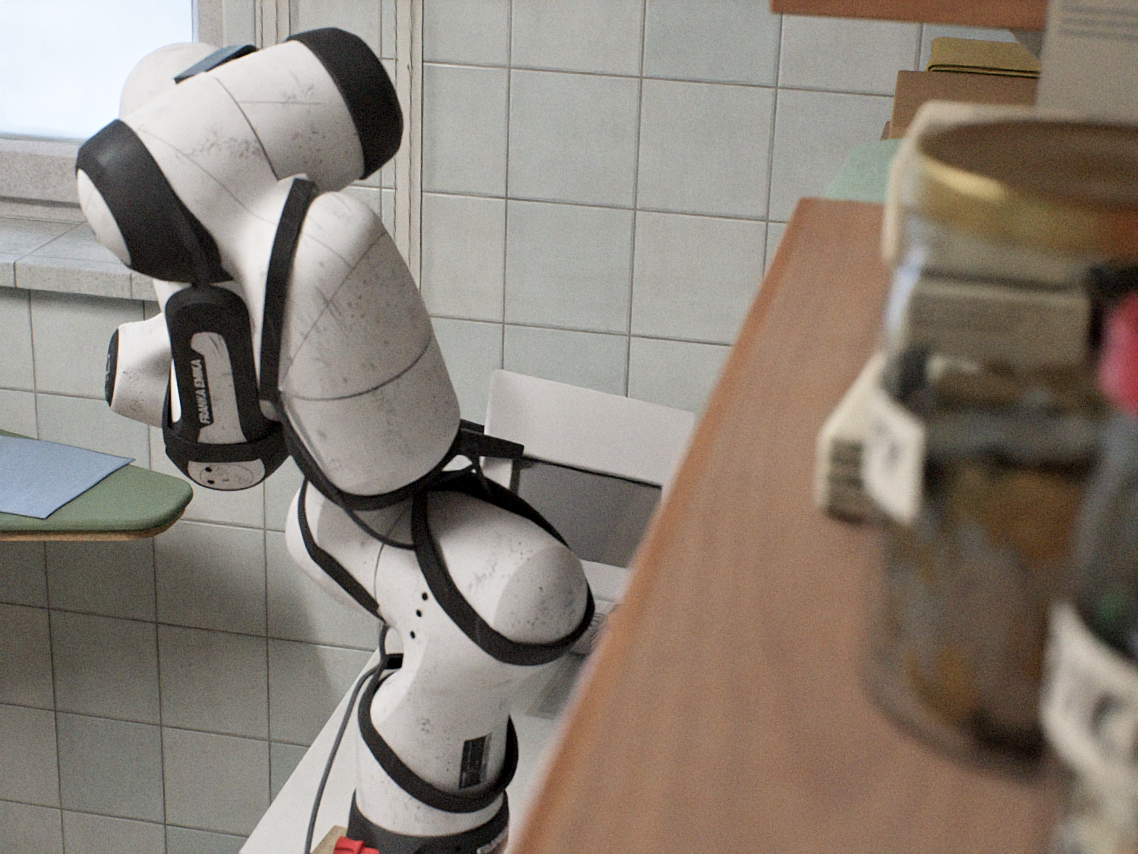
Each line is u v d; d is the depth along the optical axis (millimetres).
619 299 2391
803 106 2268
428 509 1420
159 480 2389
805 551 524
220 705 2700
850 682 456
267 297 1265
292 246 1257
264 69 1303
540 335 2427
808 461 583
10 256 2524
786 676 458
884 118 2254
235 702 2694
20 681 2755
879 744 430
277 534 2594
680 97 2294
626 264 2374
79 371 2575
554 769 416
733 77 2274
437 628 1387
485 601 1361
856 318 714
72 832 2823
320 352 1283
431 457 1351
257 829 1758
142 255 1283
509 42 2314
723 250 2344
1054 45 725
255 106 1287
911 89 1794
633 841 392
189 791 2758
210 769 2738
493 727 1464
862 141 2268
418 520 1398
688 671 459
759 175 2305
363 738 1472
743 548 524
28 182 2667
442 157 2377
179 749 2738
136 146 1268
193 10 2553
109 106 2632
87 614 2696
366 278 1272
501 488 1444
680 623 482
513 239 2393
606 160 2337
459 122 2359
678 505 549
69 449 2464
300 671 2656
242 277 1295
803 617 487
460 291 2429
